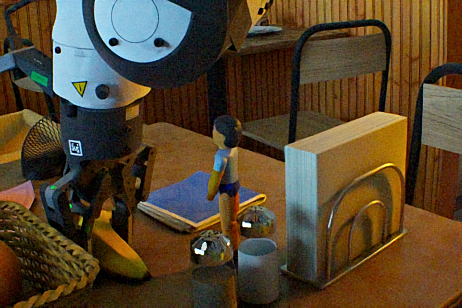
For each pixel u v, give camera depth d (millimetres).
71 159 497
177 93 2688
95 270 418
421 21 1930
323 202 501
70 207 530
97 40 346
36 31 2228
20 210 523
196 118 2781
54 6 2245
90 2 339
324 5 2311
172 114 2701
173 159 876
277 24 2589
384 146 552
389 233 596
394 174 577
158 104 2644
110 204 724
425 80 1065
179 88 2688
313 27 1601
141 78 359
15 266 473
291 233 527
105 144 486
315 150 489
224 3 333
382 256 565
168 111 2683
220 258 433
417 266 541
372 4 2098
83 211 522
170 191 732
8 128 1319
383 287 511
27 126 1345
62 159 833
